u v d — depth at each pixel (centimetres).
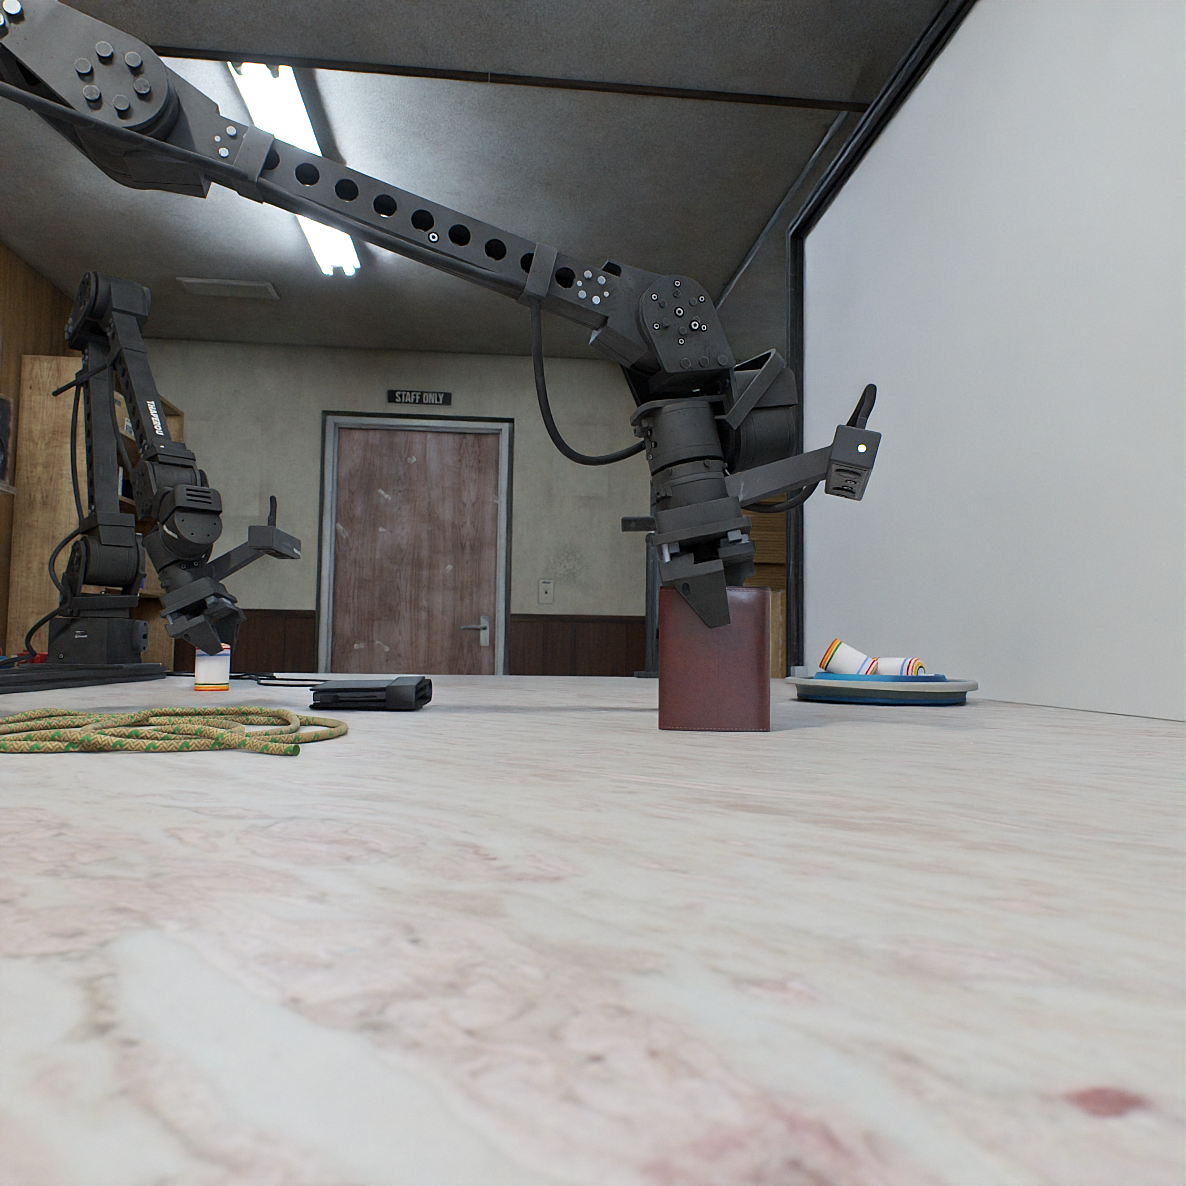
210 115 60.5
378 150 263.8
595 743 57.8
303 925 19.7
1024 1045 14.2
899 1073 13.2
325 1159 10.8
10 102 242.8
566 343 429.4
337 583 438.5
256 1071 13.0
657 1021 14.9
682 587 65.9
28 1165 10.6
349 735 60.6
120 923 19.7
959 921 20.7
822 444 181.8
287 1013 15.0
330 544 434.4
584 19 181.3
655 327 66.8
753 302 375.4
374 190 63.3
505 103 240.1
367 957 17.8
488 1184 10.3
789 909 21.5
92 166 275.0
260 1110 11.9
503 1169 10.6
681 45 188.7
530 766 46.3
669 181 279.0
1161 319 87.7
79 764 44.7
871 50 189.5
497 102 239.7
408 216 63.8
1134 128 92.0
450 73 197.7
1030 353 109.7
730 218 302.4
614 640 445.9
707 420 68.4
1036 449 108.0
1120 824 32.8
